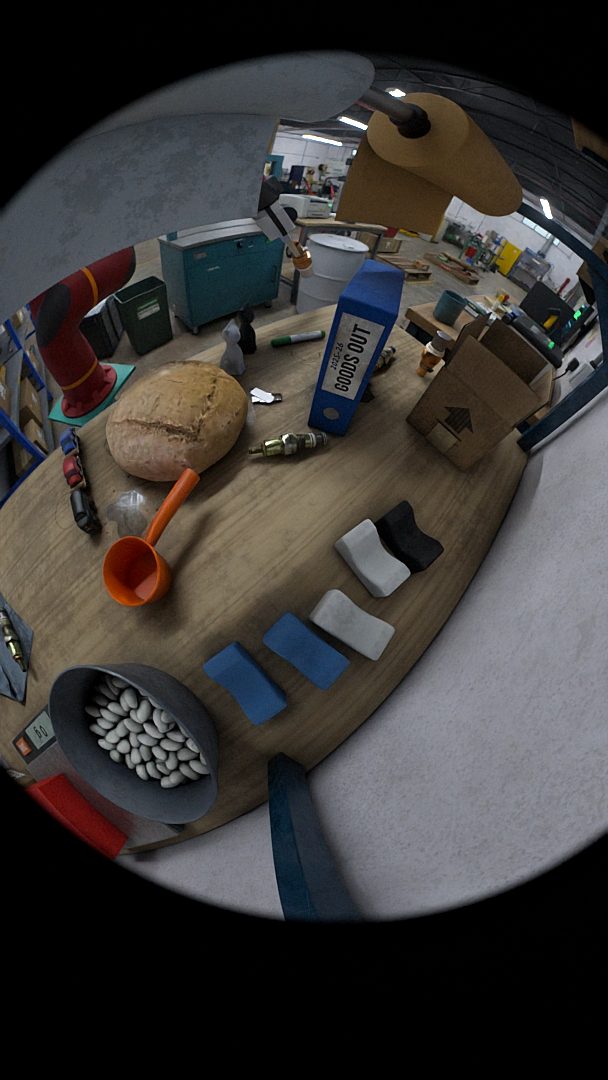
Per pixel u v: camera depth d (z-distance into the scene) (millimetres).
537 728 105
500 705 158
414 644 343
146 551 298
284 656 272
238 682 247
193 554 326
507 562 360
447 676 258
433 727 194
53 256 52
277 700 234
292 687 283
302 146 5605
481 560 429
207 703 244
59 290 211
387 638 295
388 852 58
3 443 491
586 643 132
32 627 182
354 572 366
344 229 1641
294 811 115
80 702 150
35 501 264
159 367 344
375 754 205
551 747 80
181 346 1600
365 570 346
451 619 368
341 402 390
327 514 399
